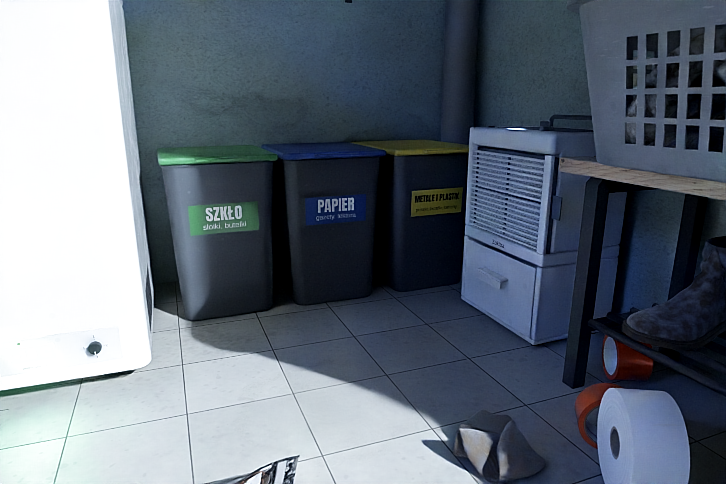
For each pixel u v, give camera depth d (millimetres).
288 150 1376
